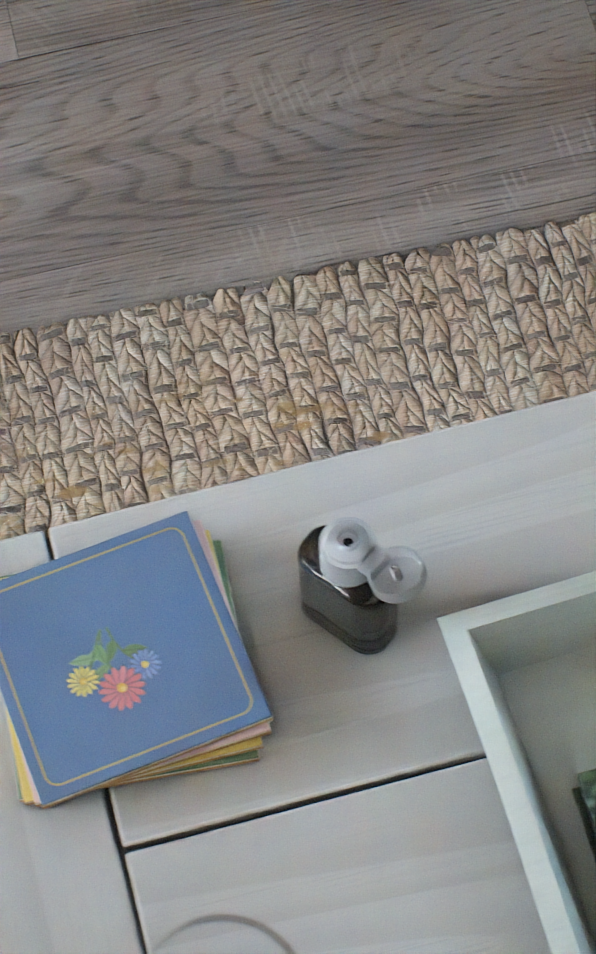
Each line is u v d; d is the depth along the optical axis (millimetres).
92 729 871
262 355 1518
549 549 921
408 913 856
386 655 902
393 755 884
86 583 898
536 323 1522
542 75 1628
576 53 1636
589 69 1629
